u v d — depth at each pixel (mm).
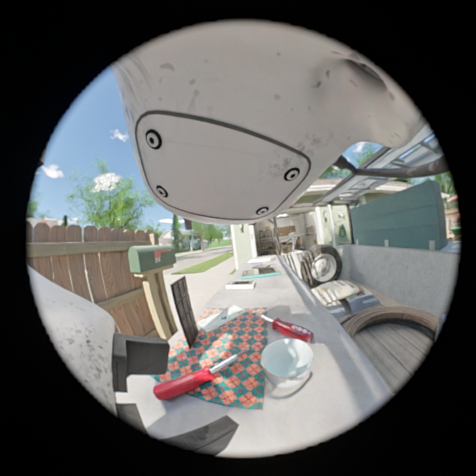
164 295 1282
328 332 209
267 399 93
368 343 391
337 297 865
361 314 554
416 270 392
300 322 281
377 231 894
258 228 8796
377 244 906
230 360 169
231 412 74
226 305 450
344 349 144
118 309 714
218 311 401
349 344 149
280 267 956
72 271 381
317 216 4051
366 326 519
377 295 796
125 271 902
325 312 290
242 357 191
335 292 910
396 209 599
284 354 164
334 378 94
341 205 3858
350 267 1441
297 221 8307
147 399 64
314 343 192
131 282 945
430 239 273
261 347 215
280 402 84
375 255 931
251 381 131
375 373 60
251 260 1477
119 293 777
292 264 1610
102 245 670
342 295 860
